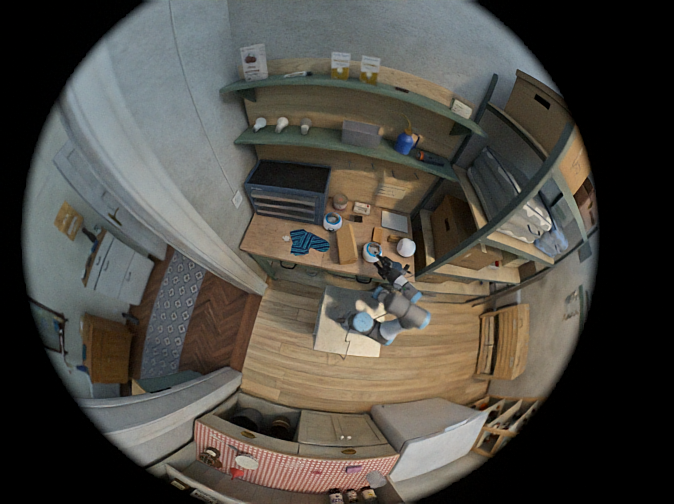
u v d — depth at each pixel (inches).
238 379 46.21
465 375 41.15
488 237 18.08
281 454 15.14
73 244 22.74
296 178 35.73
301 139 27.01
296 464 13.20
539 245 14.82
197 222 24.06
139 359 43.70
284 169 37.36
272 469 11.46
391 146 26.74
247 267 46.55
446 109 15.50
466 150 23.83
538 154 10.79
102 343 25.35
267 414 38.92
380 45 13.61
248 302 65.43
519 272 31.52
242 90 20.77
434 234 37.15
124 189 10.87
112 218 38.79
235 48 16.22
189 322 59.20
